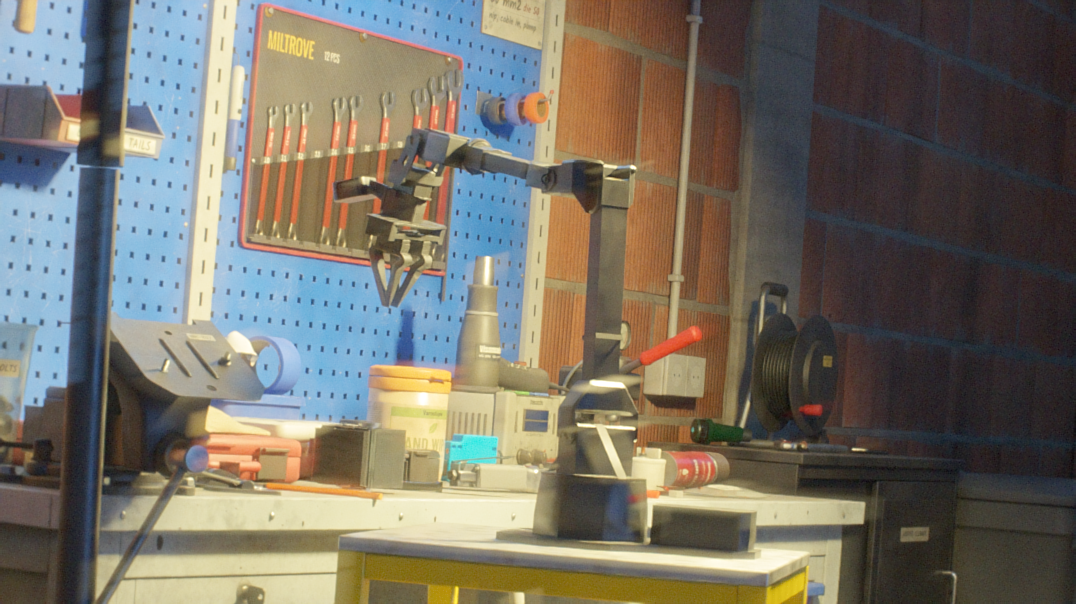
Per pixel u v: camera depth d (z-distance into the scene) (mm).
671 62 5418
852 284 6255
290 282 4222
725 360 5686
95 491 1837
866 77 6276
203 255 4003
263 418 3730
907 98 6502
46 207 3702
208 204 4039
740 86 5694
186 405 2802
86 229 1832
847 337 6256
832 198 6133
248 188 4109
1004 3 7067
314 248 4249
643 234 5341
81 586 1831
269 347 4181
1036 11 7285
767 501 4237
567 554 2802
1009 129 7131
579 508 2962
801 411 5480
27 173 3663
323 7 4265
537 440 4340
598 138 5163
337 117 4295
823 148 6079
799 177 5922
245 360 3947
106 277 1836
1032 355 7371
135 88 3861
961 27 6796
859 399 6321
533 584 2794
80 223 1834
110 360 2763
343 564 2833
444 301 4599
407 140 3309
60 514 1837
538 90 4867
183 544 2932
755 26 5725
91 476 1833
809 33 5937
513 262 4817
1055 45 7436
